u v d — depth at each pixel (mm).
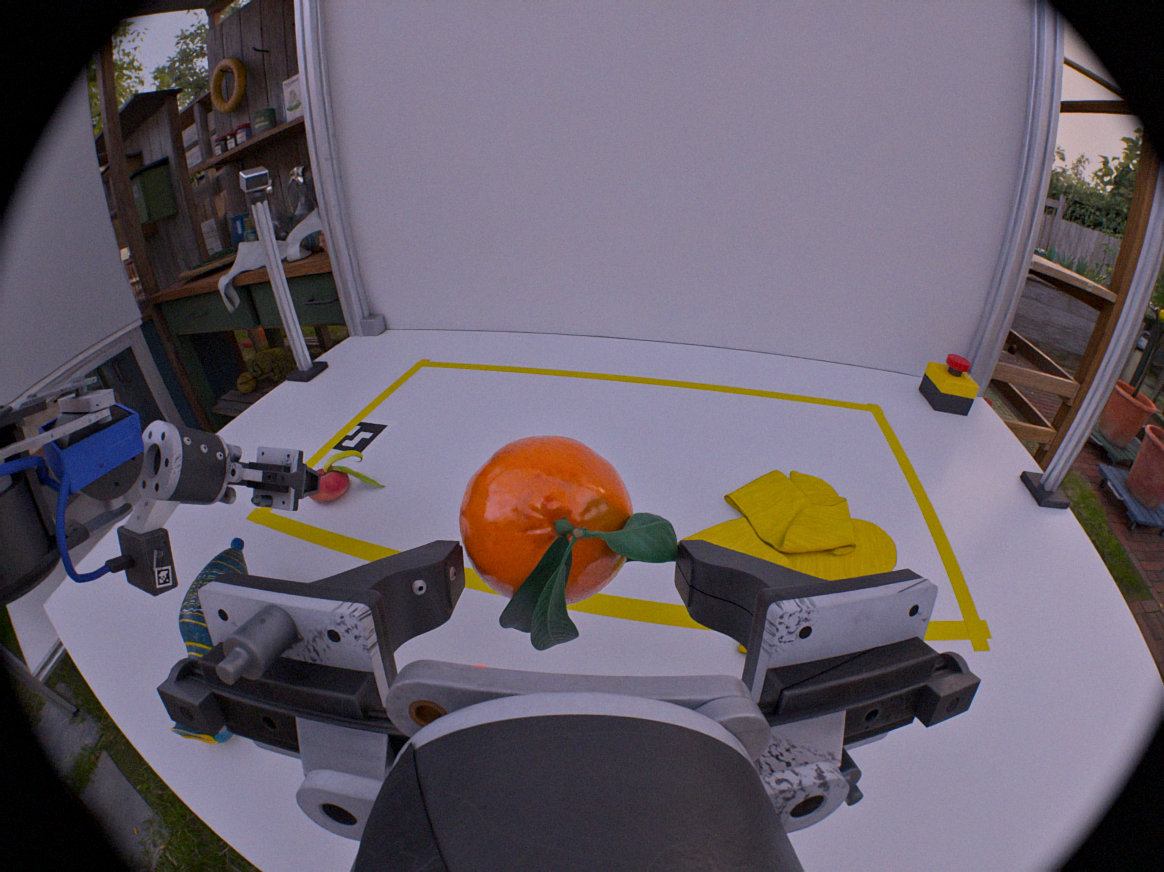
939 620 270
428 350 719
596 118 522
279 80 1068
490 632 294
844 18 346
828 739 57
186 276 1089
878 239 521
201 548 341
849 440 476
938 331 568
